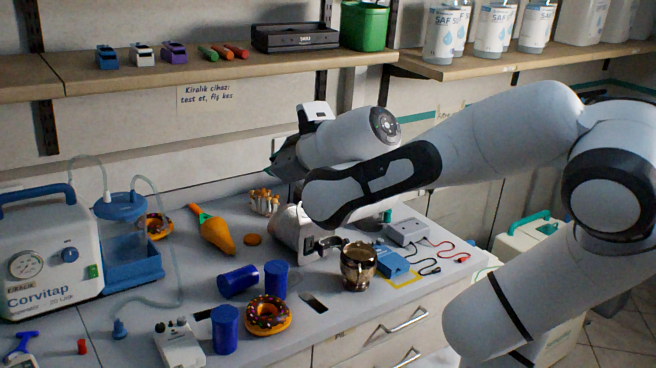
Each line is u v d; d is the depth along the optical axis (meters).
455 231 2.392
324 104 0.982
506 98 0.664
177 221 1.433
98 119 1.285
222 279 1.150
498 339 0.762
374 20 1.346
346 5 1.372
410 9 1.736
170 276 1.215
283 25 1.334
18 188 1.165
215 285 1.197
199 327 1.071
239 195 1.591
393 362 1.361
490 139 0.666
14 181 1.164
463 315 0.778
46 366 0.954
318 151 0.917
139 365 0.971
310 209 0.823
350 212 0.797
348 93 1.680
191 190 1.494
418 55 1.675
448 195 2.255
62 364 0.961
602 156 0.566
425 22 1.797
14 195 1.010
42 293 1.034
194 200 1.512
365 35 1.356
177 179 1.396
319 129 0.922
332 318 1.124
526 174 2.568
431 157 0.701
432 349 1.454
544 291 0.731
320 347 1.159
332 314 1.136
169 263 1.259
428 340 1.423
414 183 0.718
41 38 1.137
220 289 1.165
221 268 1.256
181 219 1.443
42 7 1.128
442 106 2.014
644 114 0.620
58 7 1.146
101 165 1.264
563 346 2.180
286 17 1.480
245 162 1.502
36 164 1.240
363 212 0.844
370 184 0.757
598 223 0.577
